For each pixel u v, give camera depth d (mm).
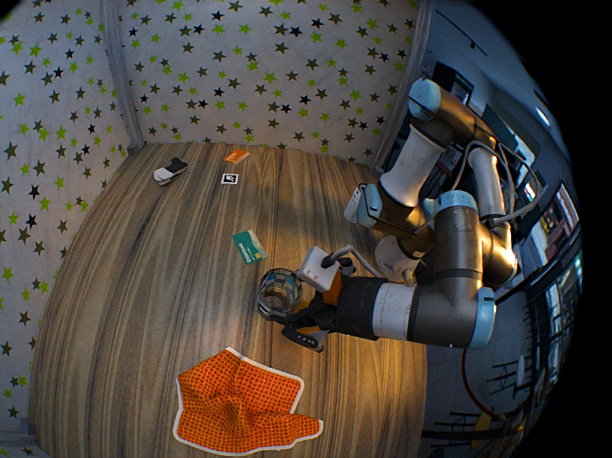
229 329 397
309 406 316
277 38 383
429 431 520
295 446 271
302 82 501
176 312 410
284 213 556
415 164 247
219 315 411
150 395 315
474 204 127
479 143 137
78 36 208
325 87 499
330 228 536
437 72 1629
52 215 397
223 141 733
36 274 353
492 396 590
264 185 613
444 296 134
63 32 149
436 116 162
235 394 317
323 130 637
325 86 496
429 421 731
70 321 373
